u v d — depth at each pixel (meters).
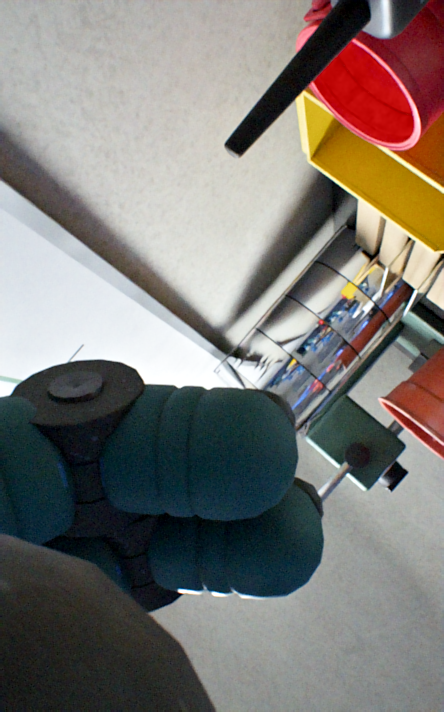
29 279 0.370
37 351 0.438
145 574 0.072
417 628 1.210
